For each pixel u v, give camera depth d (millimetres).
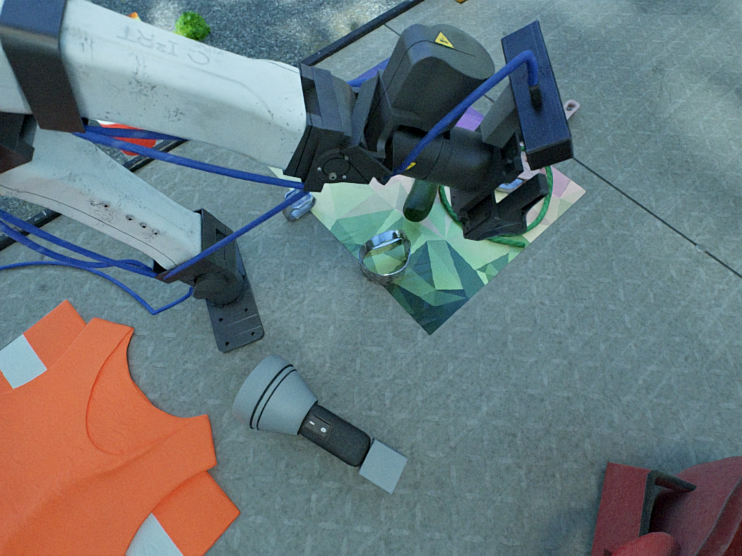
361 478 459
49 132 255
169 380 511
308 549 431
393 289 559
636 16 806
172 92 217
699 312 537
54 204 286
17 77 186
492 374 507
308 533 437
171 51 215
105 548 427
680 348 516
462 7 830
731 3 818
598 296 549
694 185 626
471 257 578
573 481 454
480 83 249
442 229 599
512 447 470
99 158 292
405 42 246
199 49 227
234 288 519
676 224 596
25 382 509
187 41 227
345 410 491
